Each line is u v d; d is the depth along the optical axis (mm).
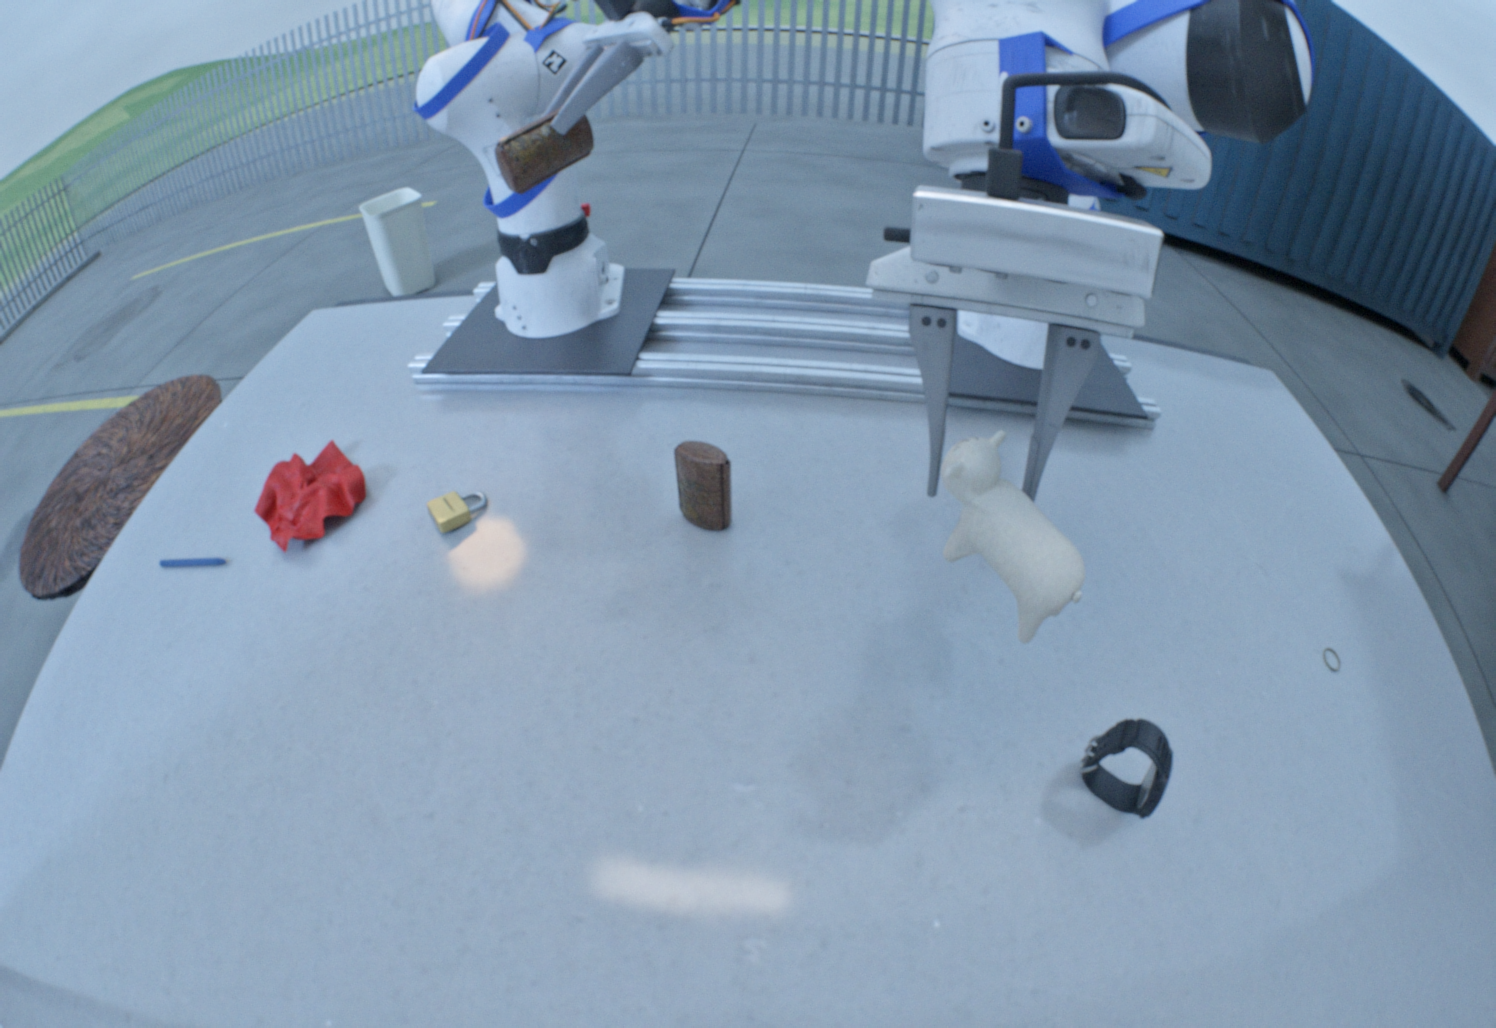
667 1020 277
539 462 627
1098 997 270
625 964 302
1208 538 570
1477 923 170
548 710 430
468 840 350
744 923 327
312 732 388
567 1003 278
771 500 595
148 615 436
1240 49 154
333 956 266
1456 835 257
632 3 389
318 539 536
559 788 387
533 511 576
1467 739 329
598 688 447
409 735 402
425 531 552
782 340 792
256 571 498
